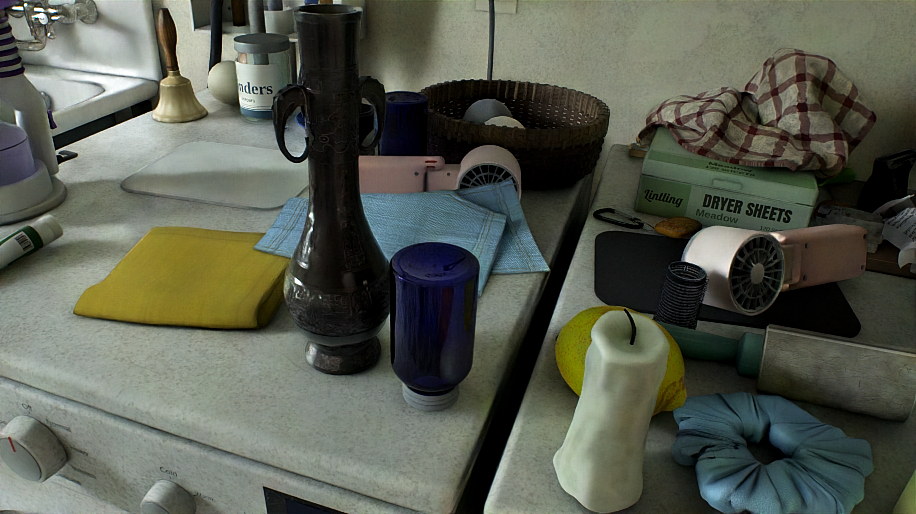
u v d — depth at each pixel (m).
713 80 1.005
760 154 0.750
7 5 0.640
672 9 0.978
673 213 0.746
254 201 0.739
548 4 1.031
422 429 0.446
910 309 0.602
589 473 0.380
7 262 0.591
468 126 0.749
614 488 0.382
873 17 0.897
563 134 0.747
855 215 0.684
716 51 0.985
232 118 1.002
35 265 0.607
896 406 0.431
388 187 0.728
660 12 0.985
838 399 0.448
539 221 0.732
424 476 0.410
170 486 0.481
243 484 0.457
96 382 0.471
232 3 1.157
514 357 0.544
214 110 1.034
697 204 0.731
